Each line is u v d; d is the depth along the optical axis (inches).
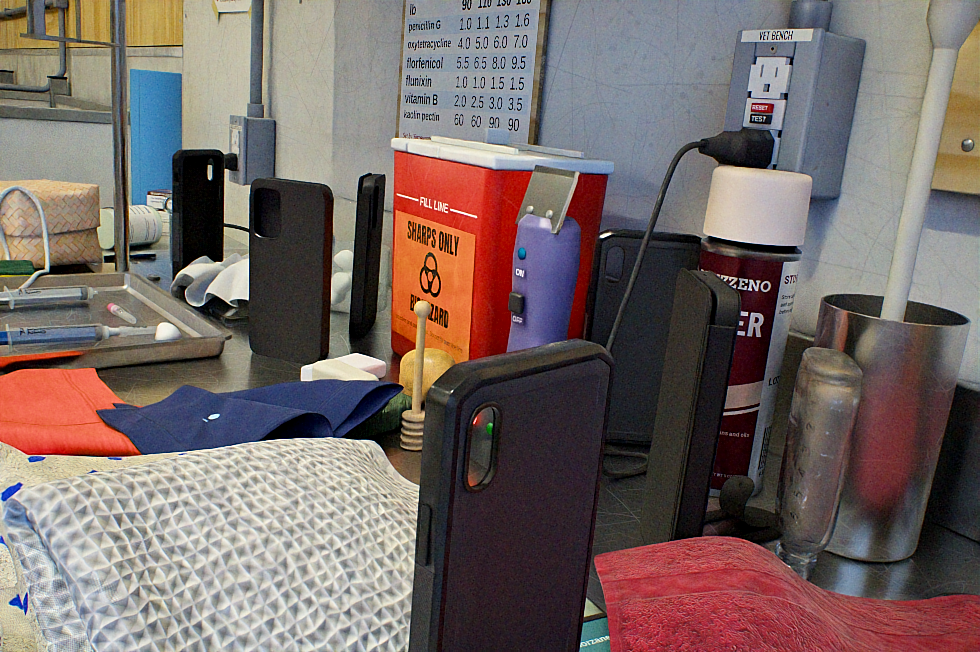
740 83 25.59
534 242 23.76
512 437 11.56
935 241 23.57
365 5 48.54
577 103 34.85
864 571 20.69
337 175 52.91
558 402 12.14
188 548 13.36
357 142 50.48
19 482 14.76
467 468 10.94
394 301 34.38
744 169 22.85
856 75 24.75
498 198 28.03
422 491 11.06
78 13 40.88
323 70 53.44
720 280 18.96
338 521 15.16
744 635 15.03
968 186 21.99
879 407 20.16
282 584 13.65
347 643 13.57
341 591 14.11
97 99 103.54
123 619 11.75
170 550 13.16
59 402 25.57
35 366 28.79
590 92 34.19
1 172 71.62
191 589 12.88
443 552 11.05
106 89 99.49
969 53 21.74
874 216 24.95
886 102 24.41
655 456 20.68
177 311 36.36
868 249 25.17
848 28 25.18
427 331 32.23
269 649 12.87
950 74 19.58
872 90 24.72
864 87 24.91
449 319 30.74
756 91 25.09
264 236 32.83
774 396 23.85
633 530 21.74
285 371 31.69
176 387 29.06
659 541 19.46
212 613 12.80
